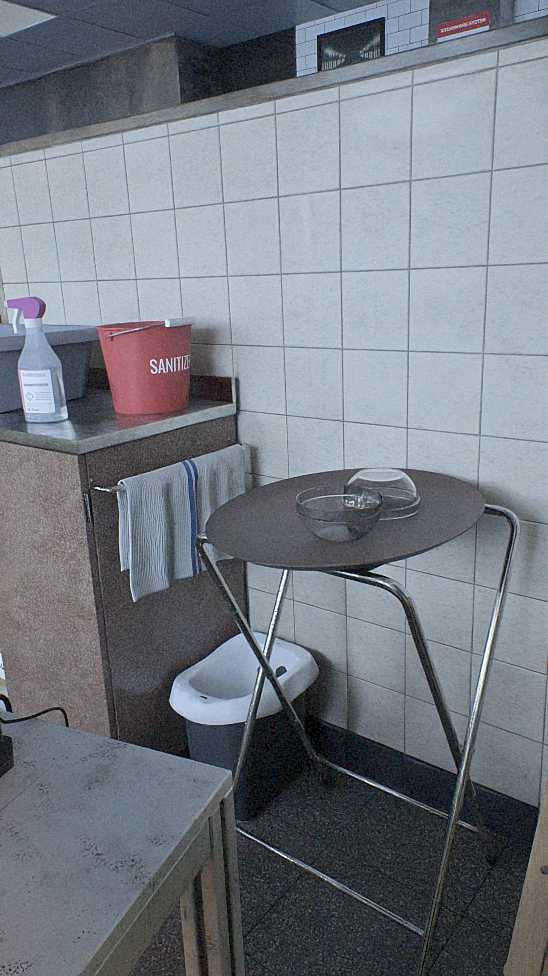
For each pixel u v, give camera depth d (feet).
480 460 4.687
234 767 4.975
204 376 5.827
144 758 2.182
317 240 5.017
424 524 4.055
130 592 5.195
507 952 4.429
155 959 4.474
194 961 2.209
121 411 5.462
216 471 5.379
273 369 5.528
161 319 6.119
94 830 1.913
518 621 4.809
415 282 4.657
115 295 6.388
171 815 1.951
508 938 4.517
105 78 18.248
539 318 4.249
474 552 4.881
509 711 5.020
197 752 5.563
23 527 5.276
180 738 5.852
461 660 5.152
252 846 5.287
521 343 4.347
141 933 1.754
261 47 17.032
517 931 3.196
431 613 5.206
